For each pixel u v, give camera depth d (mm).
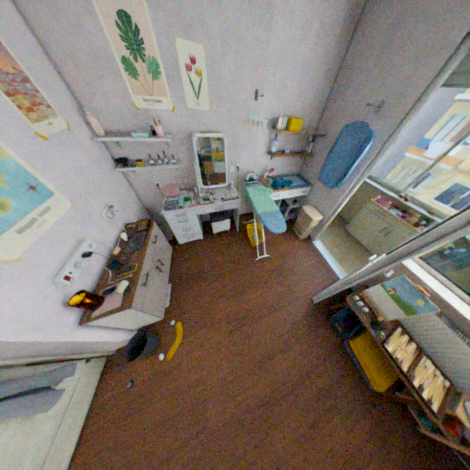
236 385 1178
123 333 1137
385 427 1097
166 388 1120
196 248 2140
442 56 918
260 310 1621
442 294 1044
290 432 1035
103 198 1150
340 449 1003
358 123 1368
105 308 863
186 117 1361
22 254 615
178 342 1316
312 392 1196
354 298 1372
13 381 606
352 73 1463
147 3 869
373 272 997
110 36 898
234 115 1512
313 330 1533
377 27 1211
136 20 895
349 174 1669
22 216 633
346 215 3077
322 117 1909
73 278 793
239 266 2003
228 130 1597
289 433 1031
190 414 1043
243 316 1557
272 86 1455
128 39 932
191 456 921
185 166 1695
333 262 2238
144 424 987
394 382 1182
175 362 1234
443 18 891
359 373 1315
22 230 626
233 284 1806
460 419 870
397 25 1093
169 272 1820
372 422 1109
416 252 748
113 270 1027
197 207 1690
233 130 1618
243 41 1148
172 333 1377
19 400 613
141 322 1188
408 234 1906
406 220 1938
